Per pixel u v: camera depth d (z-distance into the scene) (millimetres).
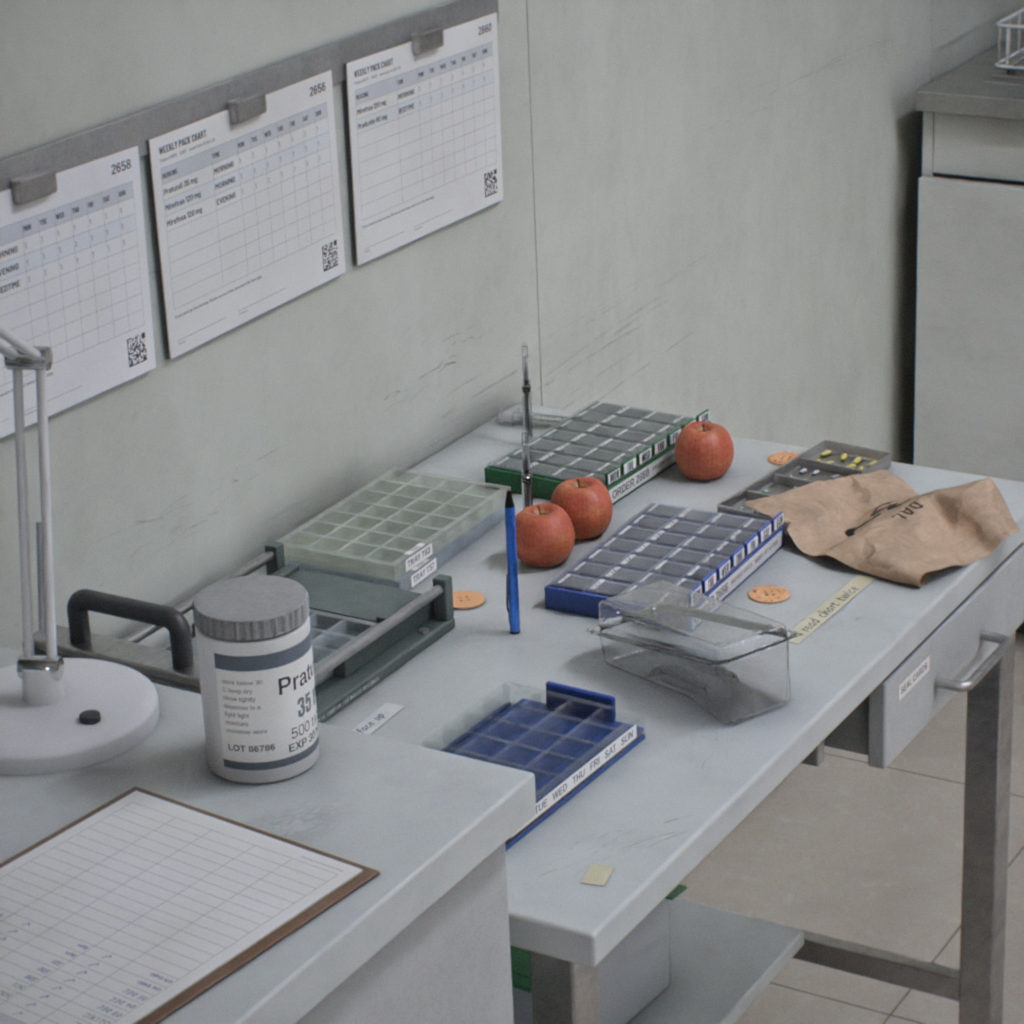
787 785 3759
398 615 2396
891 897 3457
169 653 2213
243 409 2600
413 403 2877
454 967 1859
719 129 3433
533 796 1880
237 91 2502
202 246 2488
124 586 2477
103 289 2369
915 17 3957
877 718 2427
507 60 2938
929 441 4096
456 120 2849
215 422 2563
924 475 2800
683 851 2074
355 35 2665
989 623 2640
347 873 1743
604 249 3208
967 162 3924
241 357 2584
